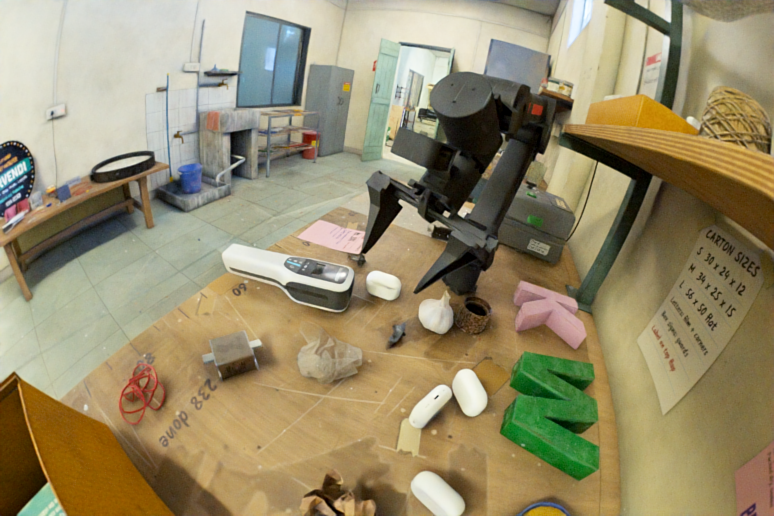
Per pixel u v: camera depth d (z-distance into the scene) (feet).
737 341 0.430
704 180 0.336
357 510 0.548
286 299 1.460
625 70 1.860
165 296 4.454
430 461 0.856
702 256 0.773
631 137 0.559
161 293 4.484
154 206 7.290
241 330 1.218
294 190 9.830
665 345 0.900
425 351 1.322
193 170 7.642
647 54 1.342
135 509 0.336
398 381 1.153
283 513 0.612
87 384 0.688
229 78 8.564
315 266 1.446
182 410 0.806
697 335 0.687
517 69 7.940
